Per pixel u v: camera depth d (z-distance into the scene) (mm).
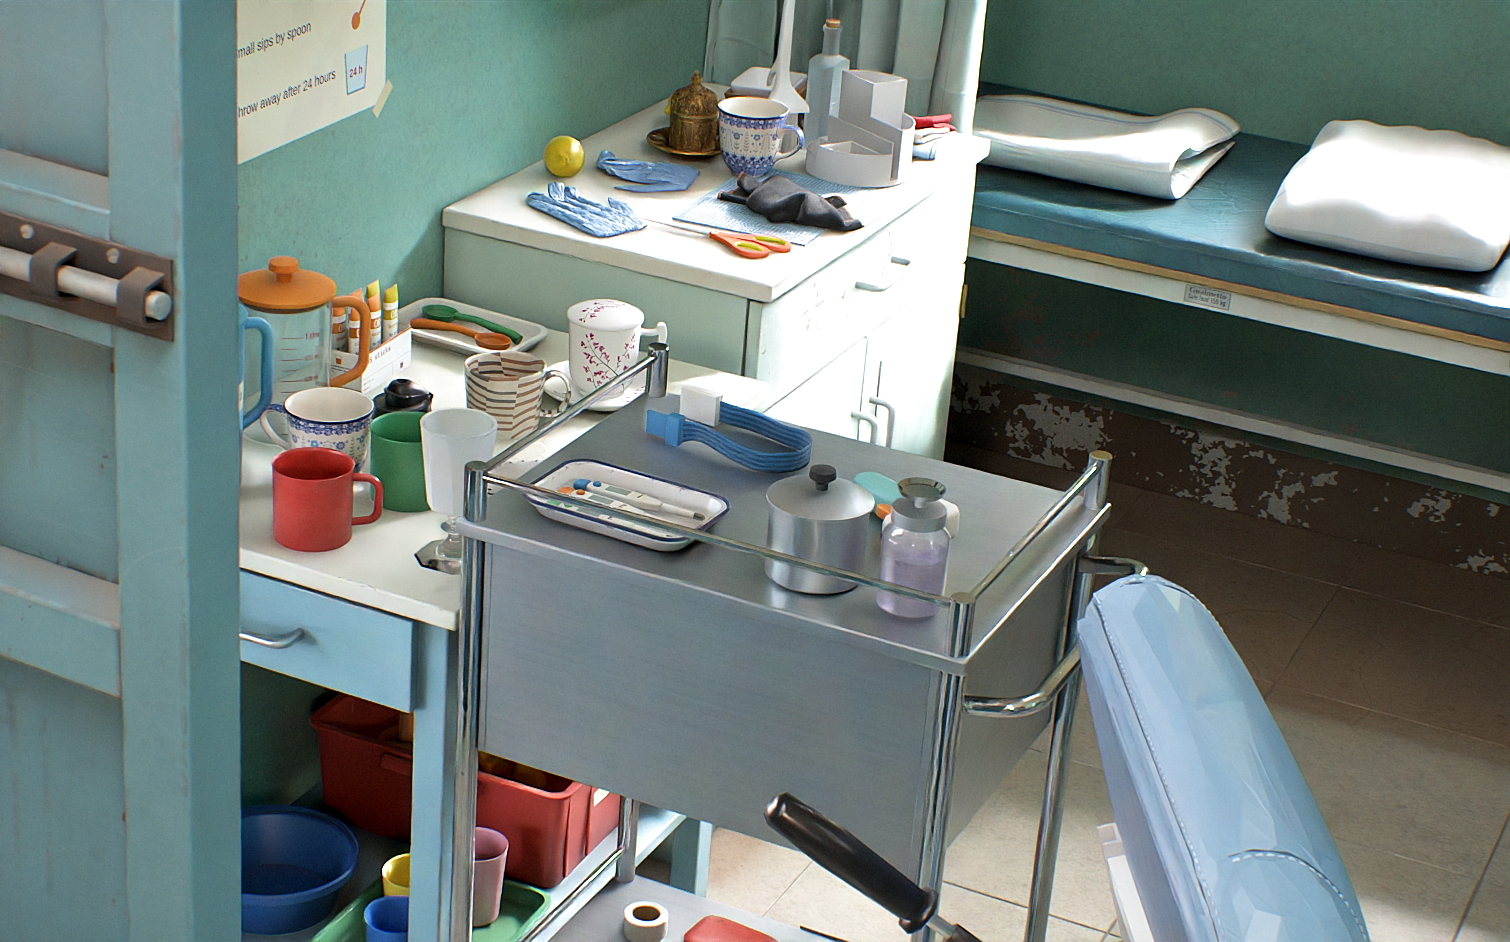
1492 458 4571
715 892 3577
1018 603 2494
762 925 3069
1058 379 4757
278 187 3077
